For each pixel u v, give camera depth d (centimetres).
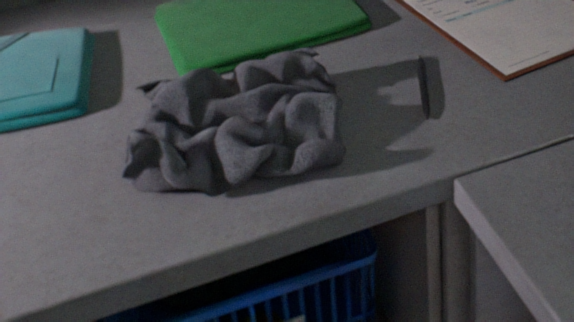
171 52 99.0
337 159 78.6
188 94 80.8
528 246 68.1
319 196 74.5
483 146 81.2
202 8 107.6
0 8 112.2
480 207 72.7
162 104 80.0
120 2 114.3
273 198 74.4
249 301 85.9
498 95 89.9
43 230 71.0
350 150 81.0
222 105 81.6
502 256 68.8
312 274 88.6
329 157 75.3
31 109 85.4
